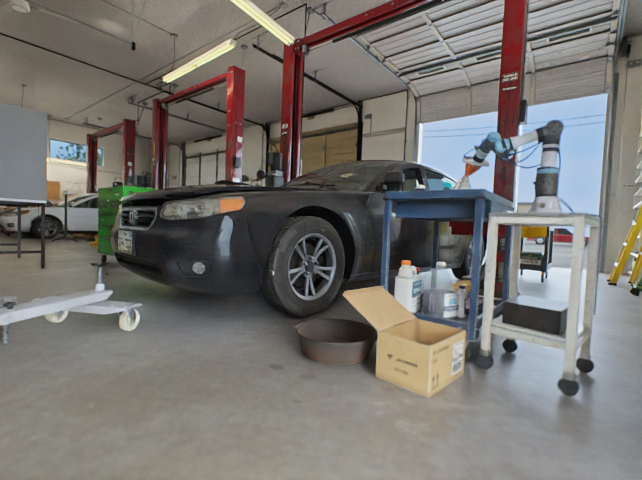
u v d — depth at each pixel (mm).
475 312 1548
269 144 11868
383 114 9179
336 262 2512
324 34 4880
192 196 3164
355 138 9724
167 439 966
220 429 1023
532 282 4623
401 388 1339
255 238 1998
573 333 1317
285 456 915
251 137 12564
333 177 4726
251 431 1019
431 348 1264
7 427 990
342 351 1516
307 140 10845
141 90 9550
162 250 1962
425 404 1222
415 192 1720
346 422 1088
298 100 5394
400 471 876
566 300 3386
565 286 4370
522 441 1025
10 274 3555
